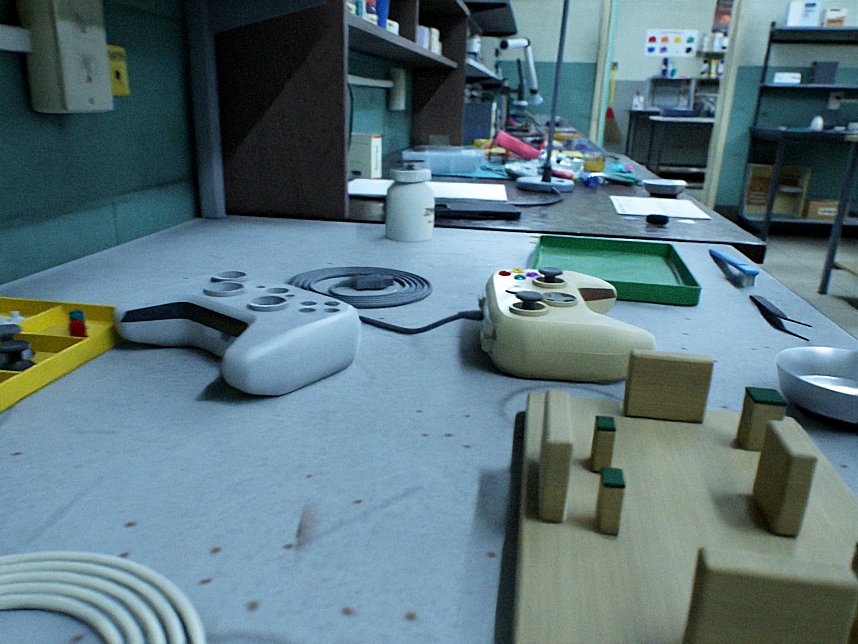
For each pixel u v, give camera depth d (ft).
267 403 1.264
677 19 27.560
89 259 2.265
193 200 3.046
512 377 1.420
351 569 0.830
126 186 2.542
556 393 0.967
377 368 1.443
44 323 1.581
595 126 17.164
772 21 15.844
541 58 16.912
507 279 1.691
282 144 3.114
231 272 1.635
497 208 3.366
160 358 1.457
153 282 2.025
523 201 3.907
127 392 1.290
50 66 1.959
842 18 15.256
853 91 16.124
